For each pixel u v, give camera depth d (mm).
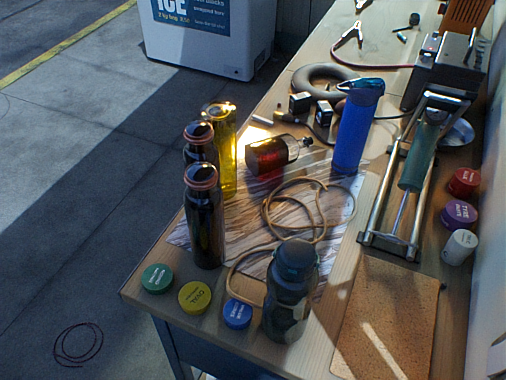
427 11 1675
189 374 1193
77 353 1592
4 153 2411
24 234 1995
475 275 792
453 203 892
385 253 849
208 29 2701
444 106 790
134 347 1607
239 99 2790
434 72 1076
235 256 844
